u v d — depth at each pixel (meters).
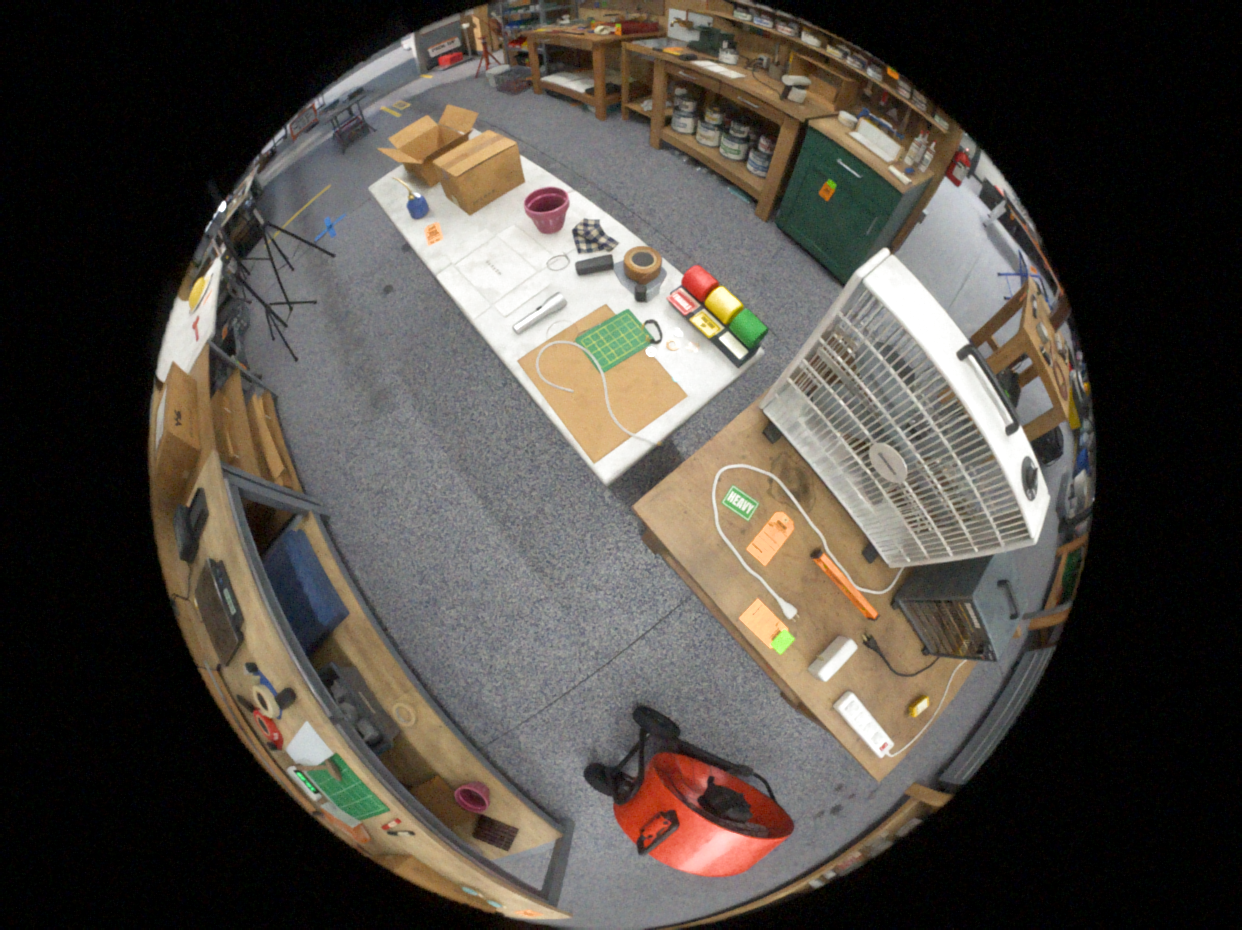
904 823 1.064
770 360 1.977
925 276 2.180
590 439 1.102
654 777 1.078
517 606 1.697
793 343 2.003
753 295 2.072
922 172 1.305
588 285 1.222
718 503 0.941
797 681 0.835
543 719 1.570
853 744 0.778
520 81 2.679
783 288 2.090
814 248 2.031
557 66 2.685
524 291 1.215
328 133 2.976
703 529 0.927
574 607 1.699
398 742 1.332
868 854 0.994
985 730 1.178
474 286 1.225
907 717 0.770
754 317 1.060
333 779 0.677
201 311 1.324
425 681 1.597
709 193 2.278
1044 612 0.498
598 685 1.615
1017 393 1.539
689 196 2.265
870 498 0.863
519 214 1.309
